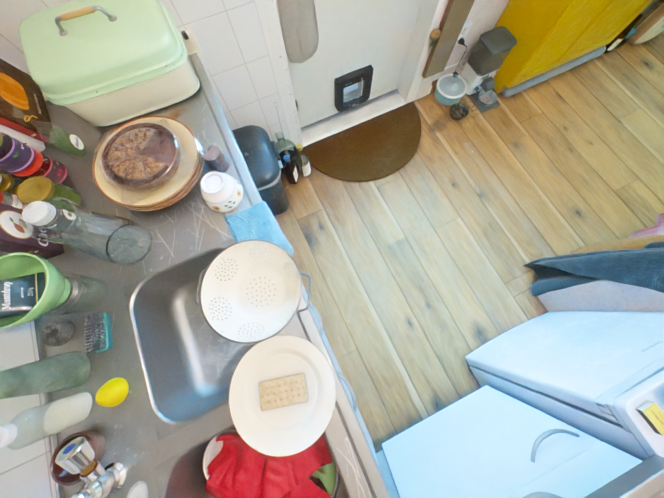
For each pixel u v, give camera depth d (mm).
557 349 1022
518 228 1641
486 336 1470
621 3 1557
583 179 1724
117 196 711
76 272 713
